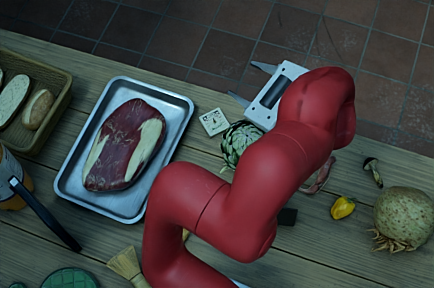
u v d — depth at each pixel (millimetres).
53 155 1322
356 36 2283
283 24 2328
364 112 2146
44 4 2457
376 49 2253
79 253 1237
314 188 1237
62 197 1249
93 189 1248
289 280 1173
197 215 739
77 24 2399
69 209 1266
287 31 2313
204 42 2317
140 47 2329
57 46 1444
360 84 2195
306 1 2367
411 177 1243
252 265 1191
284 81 978
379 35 2279
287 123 772
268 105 978
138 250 1219
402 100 2156
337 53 2257
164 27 2360
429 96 2156
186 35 2337
